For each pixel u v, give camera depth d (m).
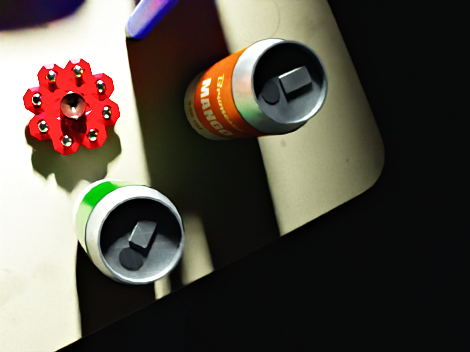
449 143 1.258
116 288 0.374
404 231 1.245
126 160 0.373
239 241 0.389
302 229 1.200
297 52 0.273
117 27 0.370
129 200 0.261
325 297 1.214
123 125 0.372
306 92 0.275
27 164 0.362
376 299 1.237
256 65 0.270
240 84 0.274
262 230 0.391
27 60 0.360
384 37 1.223
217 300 1.170
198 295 0.924
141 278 0.263
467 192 1.268
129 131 0.373
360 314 1.231
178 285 0.382
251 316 1.185
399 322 1.249
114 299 0.374
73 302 0.370
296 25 0.392
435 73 1.247
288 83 0.272
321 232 1.208
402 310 1.249
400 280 1.247
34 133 0.352
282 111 0.273
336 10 1.201
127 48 0.371
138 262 0.262
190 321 1.161
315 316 1.211
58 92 0.354
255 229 0.390
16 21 0.358
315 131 0.396
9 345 0.363
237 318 1.179
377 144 0.406
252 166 0.389
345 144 0.401
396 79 1.231
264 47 0.271
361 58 1.214
